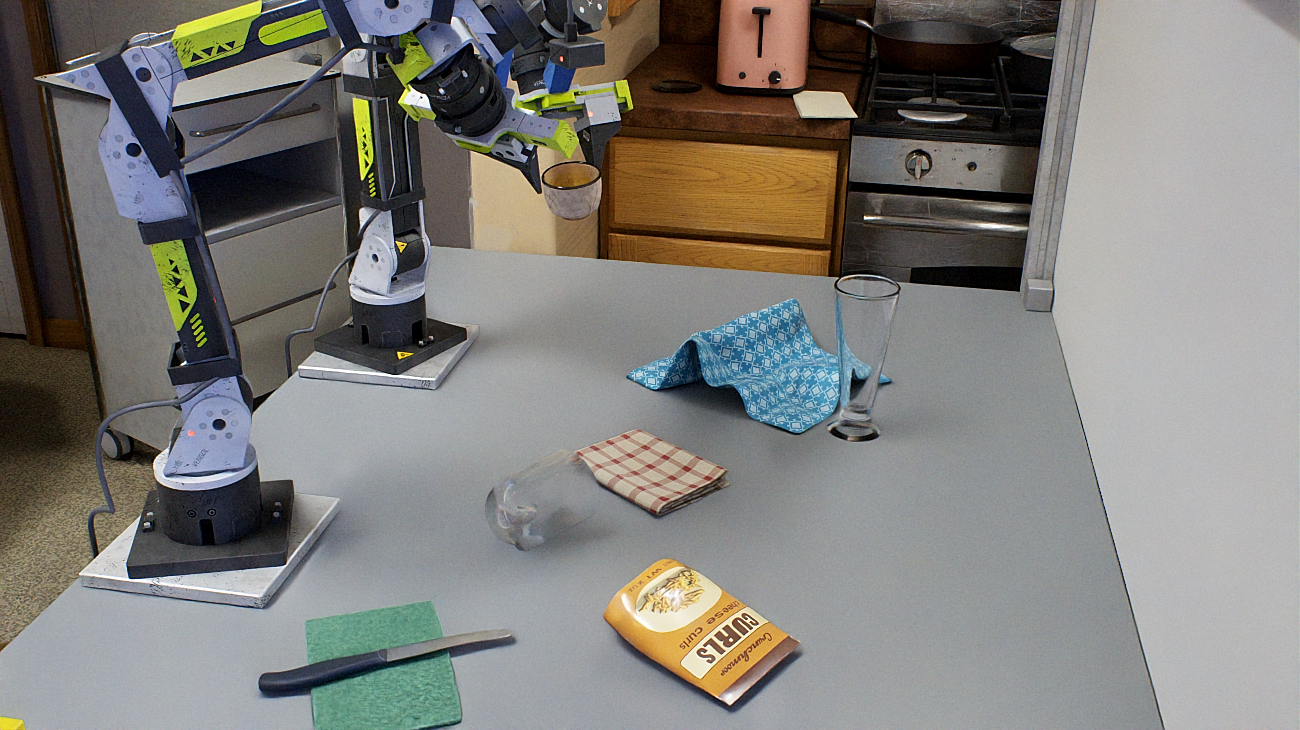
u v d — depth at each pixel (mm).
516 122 1183
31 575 2539
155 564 1189
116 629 1146
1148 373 1221
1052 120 1809
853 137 2226
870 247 2286
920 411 1574
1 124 3295
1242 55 998
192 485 1190
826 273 2382
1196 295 1071
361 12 1069
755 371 1663
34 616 2416
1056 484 1414
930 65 2448
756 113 2276
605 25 2359
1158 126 1276
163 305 2631
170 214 1103
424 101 1232
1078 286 1667
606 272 2004
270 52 1066
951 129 2183
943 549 1289
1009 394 1623
